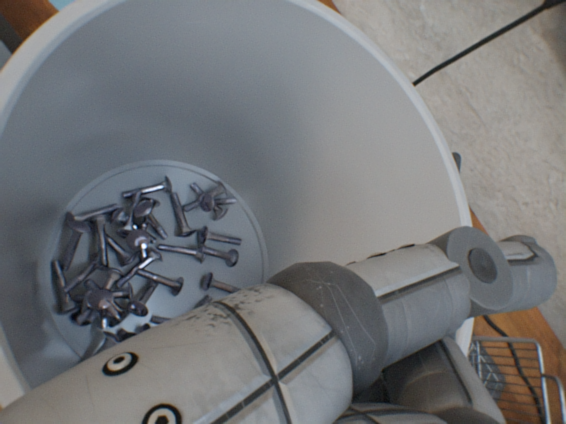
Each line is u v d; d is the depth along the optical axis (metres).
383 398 0.105
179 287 0.402
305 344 0.051
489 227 0.729
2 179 0.174
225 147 0.407
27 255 0.258
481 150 0.657
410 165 0.307
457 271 0.076
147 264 0.395
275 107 0.342
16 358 0.148
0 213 0.176
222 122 0.370
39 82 0.180
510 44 0.550
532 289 0.087
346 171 0.352
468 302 0.075
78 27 0.183
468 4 0.554
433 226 0.298
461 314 0.075
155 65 0.271
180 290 0.398
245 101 0.341
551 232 0.653
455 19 0.574
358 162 0.339
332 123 0.333
